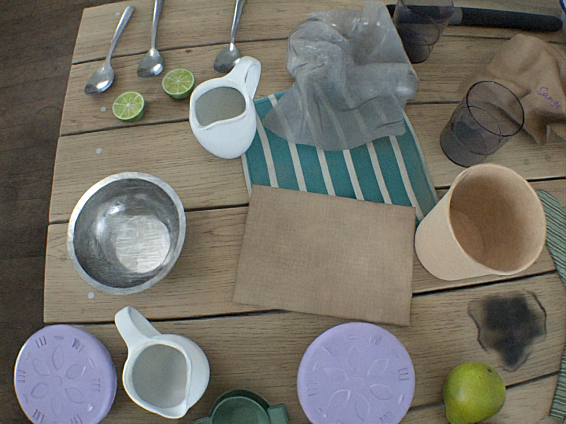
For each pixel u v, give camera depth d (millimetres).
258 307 442
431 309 443
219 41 565
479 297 447
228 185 489
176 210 444
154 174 493
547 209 482
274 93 532
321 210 474
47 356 353
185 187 487
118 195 448
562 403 398
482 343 429
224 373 417
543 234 345
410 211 473
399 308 437
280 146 506
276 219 469
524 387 410
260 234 463
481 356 425
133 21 579
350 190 488
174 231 454
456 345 429
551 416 394
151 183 427
